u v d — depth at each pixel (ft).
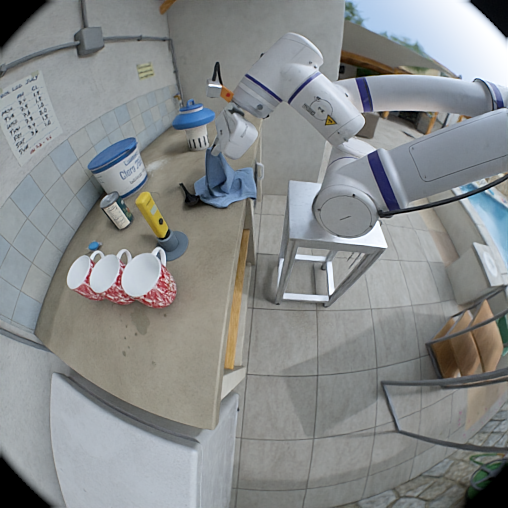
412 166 0.814
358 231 1.320
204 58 2.528
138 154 1.656
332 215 1.326
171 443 0.683
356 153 1.361
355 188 1.092
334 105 0.803
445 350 2.696
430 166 0.720
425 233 5.172
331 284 3.789
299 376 3.133
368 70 16.525
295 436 2.375
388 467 1.405
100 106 1.375
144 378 0.808
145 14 0.891
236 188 1.671
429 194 0.861
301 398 2.861
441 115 17.312
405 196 0.957
